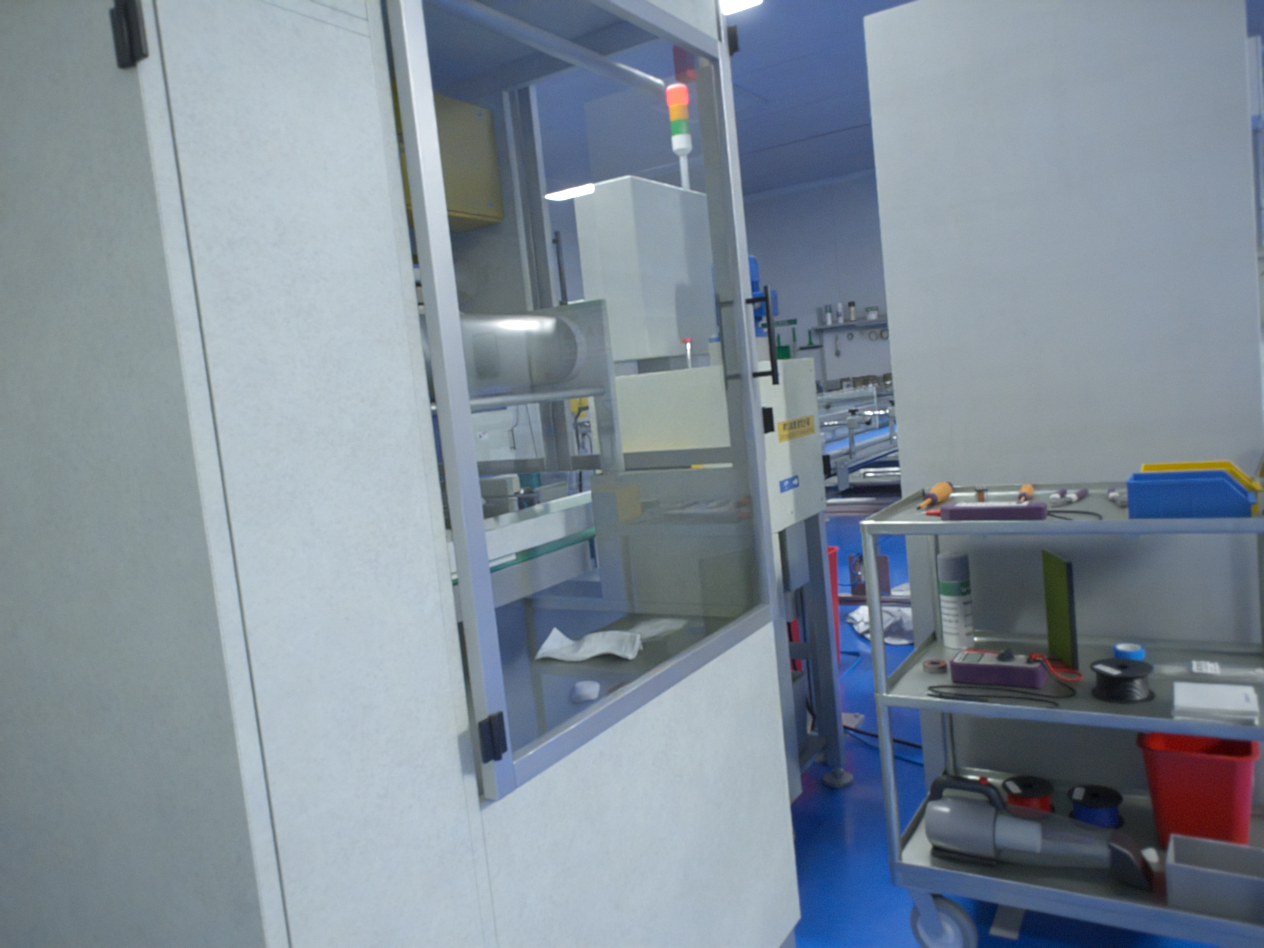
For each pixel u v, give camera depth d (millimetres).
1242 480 1521
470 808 976
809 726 2957
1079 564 1962
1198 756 1650
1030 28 1881
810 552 2503
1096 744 1990
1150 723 1493
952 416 2059
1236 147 1729
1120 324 1865
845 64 5825
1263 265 7445
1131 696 1614
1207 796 1664
